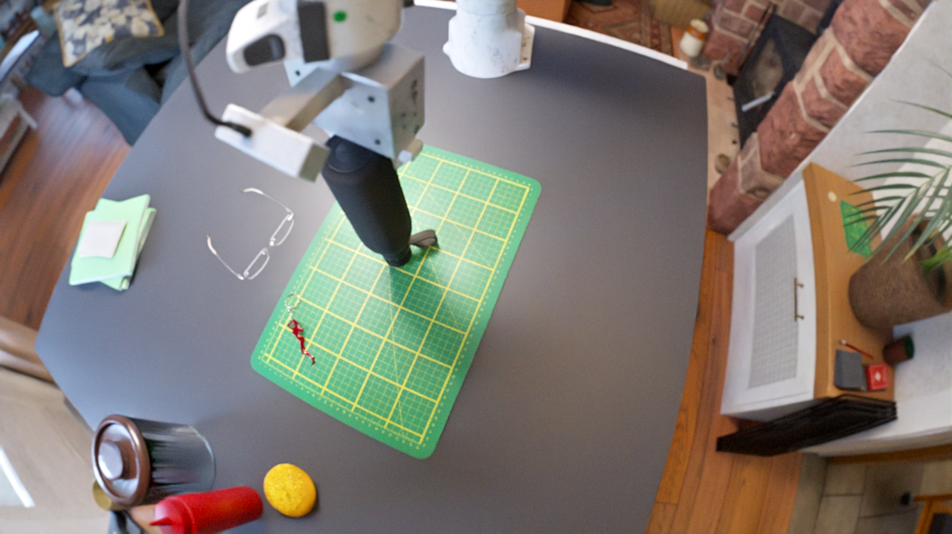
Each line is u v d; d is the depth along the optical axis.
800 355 0.865
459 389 0.502
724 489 1.073
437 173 0.642
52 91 1.035
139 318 0.517
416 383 0.503
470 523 0.428
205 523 0.287
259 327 0.527
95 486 0.440
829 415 0.656
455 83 0.737
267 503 0.419
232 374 0.494
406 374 0.508
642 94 0.743
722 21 1.696
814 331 0.832
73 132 1.792
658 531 1.024
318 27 0.209
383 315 0.541
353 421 0.477
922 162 0.394
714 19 1.755
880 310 0.646
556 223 0.610
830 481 1.034
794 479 1.060
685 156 0.678
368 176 0.352
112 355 0.483
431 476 0.454
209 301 0.540
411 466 0.458
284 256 0.577
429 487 0.447
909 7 0.432
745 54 1.684
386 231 0.443
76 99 1.974
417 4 0.869
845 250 0.833
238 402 0.477
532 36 0.797
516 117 0.701
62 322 0.495
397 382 0.503
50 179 1.608
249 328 0.526
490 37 0.670
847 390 0.671
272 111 0.240
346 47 0.232
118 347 0.491
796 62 1.154
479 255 0.582
